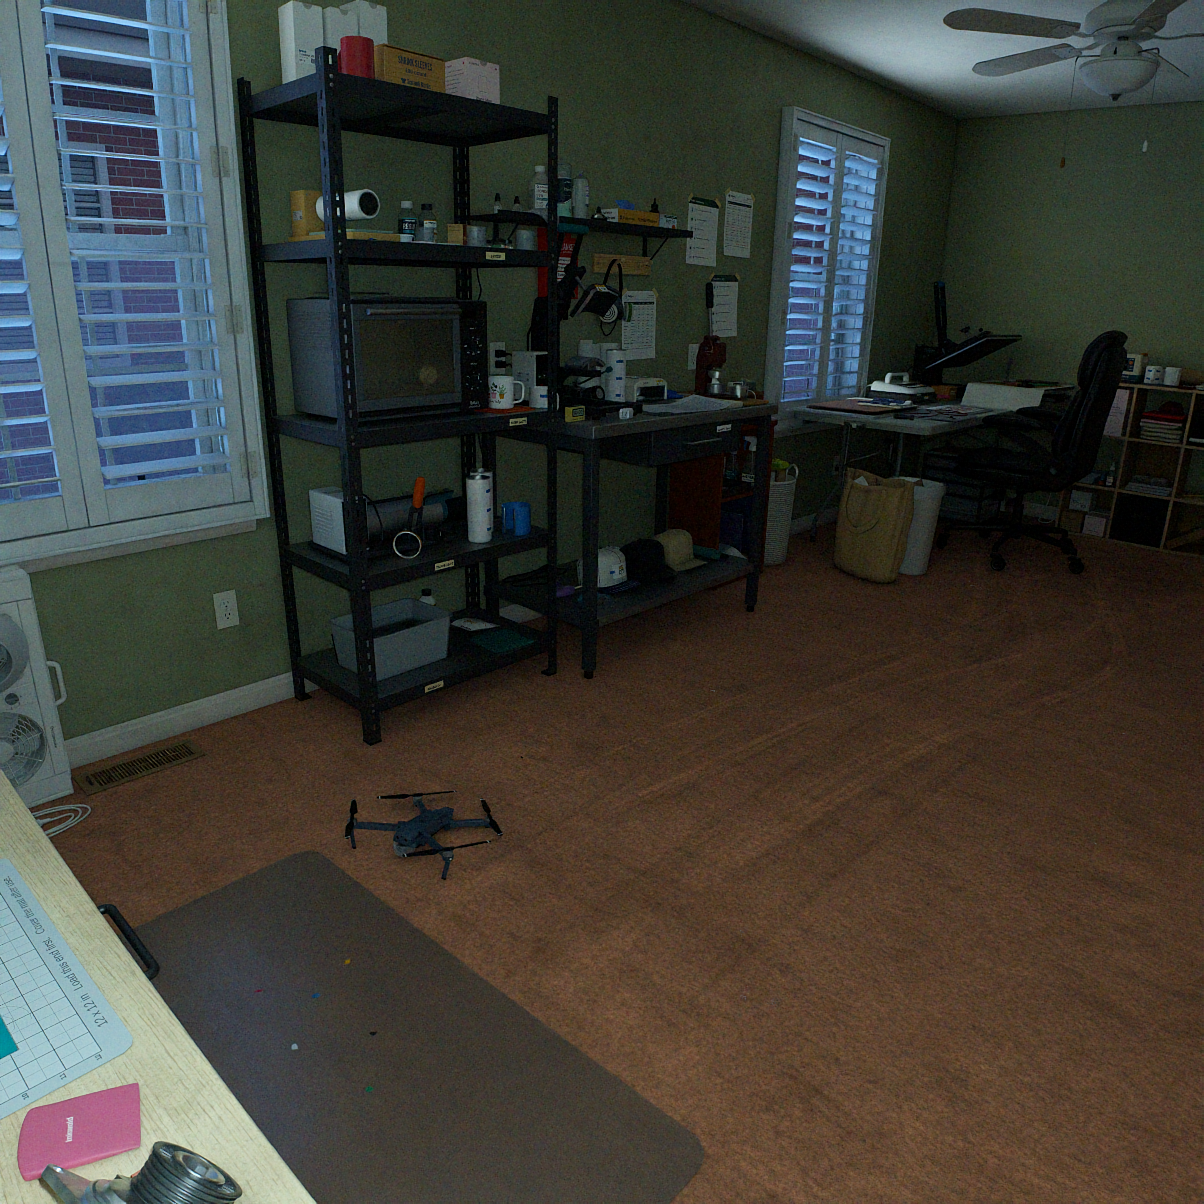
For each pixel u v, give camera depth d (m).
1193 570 4.487
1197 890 1.956
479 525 2.730
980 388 4.958
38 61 1.890
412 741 2.593
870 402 4.531
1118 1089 1.437
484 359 2.577
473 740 2.608
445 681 2.719
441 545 2.719
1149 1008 1.613
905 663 3.228
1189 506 4.927
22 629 2.082
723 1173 1.299
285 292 2.522
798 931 1.831
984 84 4.443
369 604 2.439
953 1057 1.512
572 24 3.020
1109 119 4.755
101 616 2.363
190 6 2.091
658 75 3.383
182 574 2.504
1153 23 2.674
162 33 2.213
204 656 2.614
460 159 2.806
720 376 3.452
